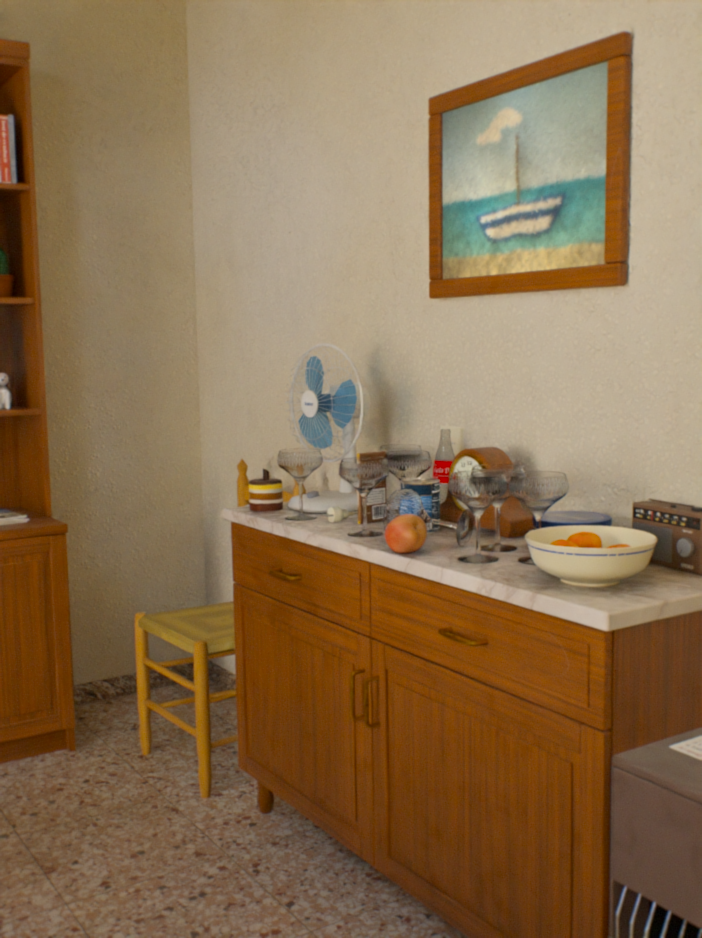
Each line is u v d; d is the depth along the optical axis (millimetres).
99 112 3497
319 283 3003
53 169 3430
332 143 2888
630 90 1980
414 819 2047
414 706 2018
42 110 3396
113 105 3521
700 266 1873
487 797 1844
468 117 2363
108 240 3550
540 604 1668
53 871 2446
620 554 1656
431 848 2004
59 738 3189
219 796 2843
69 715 3148
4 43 3008
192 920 2223
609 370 2078
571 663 1629
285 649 2458
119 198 3559
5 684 3037
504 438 2364
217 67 3457
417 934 2154
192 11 3588
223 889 2349
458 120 2394
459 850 1927
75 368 3525
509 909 1815
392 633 2061
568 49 2108
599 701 1589
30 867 2467
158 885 2373
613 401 2075
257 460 3420
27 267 3184
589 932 1645
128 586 3693
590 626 1579
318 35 2909
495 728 1814
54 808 2787
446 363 2525
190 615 3110
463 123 2380
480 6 2324
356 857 2486
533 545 1727
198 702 2796
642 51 1948
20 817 2737
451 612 1884
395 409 2724
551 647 1665
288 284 3158
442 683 1931
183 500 3780
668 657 1650
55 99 3415
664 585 1716
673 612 1624
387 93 2650
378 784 2147
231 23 3348
